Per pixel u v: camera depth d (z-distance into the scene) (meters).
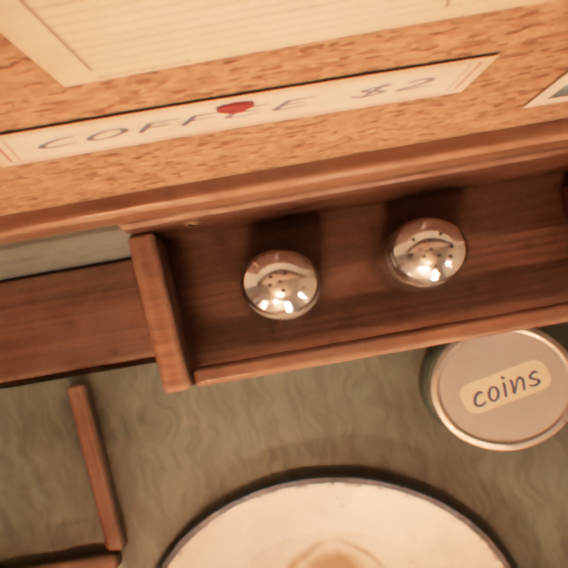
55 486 0.948
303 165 0.505
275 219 0.713
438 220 0.648
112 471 0.948
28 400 0.950
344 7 0.264
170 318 0.653
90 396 0.940
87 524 0.947
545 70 0.387
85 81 0.290
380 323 0.727
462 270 0.728
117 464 0.949
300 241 0.729
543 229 0.729
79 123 0.338
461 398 0.865
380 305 0.728
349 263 0.728
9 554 0.946
